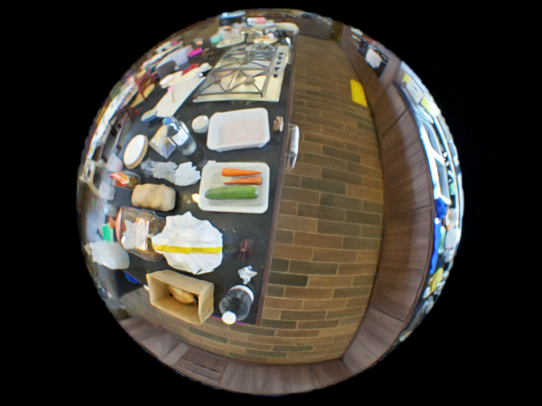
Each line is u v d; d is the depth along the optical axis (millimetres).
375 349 689
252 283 650
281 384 703
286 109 808
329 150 1757
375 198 1652
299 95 1924
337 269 1518
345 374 635
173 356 766
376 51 923
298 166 1719
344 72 2108
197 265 516
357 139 1793
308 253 1556
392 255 1229
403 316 658
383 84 1264
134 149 753
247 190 618
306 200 1653
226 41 997
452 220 573
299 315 1427
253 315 619
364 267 1510
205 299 538
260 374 940
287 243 1577
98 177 1773
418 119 860
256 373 956
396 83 970
